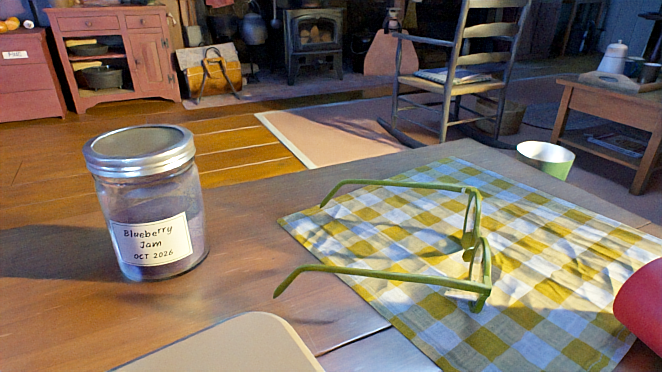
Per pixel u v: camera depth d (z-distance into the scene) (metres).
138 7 2.940
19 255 0.328
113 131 0.294
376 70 4.271
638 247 0.343
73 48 3.098
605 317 0.272
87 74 3.076
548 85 3.974
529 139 2.651
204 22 3.536
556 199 0.415
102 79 3.104
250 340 0.173
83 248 0.337
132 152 0.266
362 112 3.145
